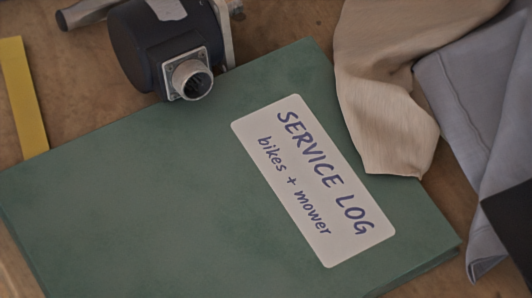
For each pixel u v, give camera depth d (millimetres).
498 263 809
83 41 899
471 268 788
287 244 788
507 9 920
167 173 807
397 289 796
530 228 814
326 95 850
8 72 871
